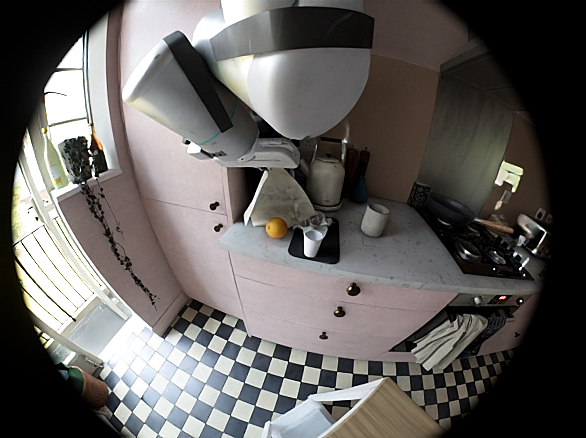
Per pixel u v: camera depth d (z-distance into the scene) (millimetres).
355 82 93
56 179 322
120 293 590
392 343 587
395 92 580
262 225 557
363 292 451
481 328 287
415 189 739
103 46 247
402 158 730
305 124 110
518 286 243
